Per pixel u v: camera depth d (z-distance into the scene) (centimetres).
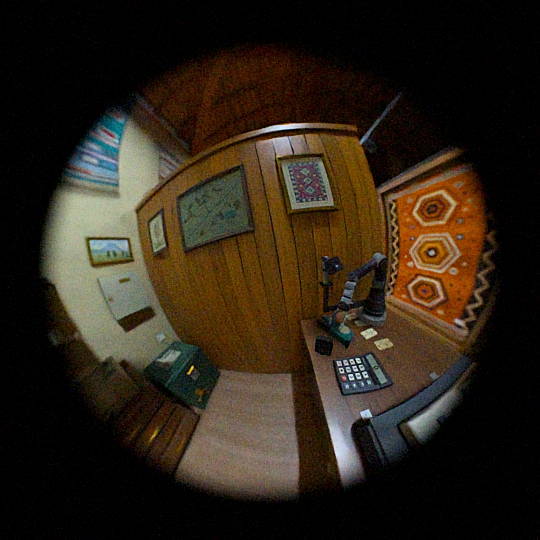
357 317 48.0
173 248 58.2
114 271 37.3
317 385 23.0
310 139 33.5
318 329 50.0
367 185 37.2
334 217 45.5
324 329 48.6
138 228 57.0
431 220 37.2
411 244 66.0
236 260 56.2
